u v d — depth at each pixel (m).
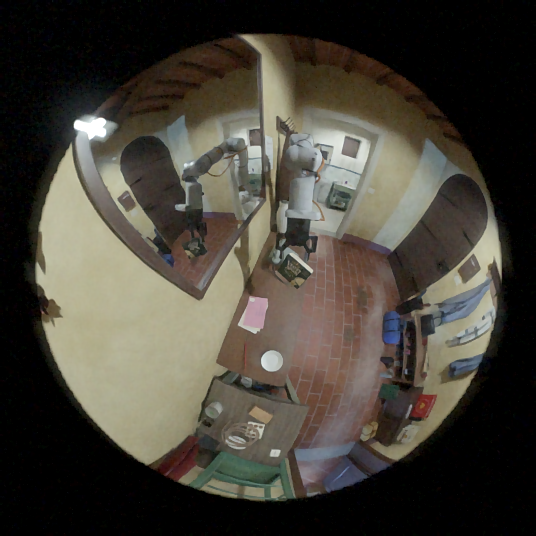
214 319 0.401
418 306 0.750
